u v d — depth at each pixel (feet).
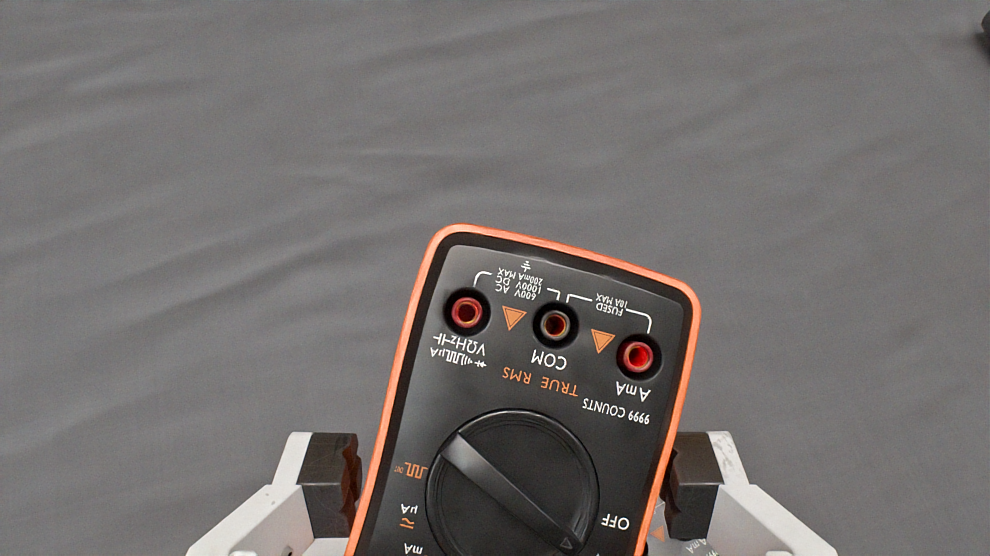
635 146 1.142
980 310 1.021
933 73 1.259
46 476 0.848
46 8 1.240
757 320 0.997
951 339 0.996
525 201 1.079
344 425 0.897
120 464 0.860
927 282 1.041
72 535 0.817
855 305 1.016
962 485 0.893
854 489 0.885
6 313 0.950
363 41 1.231
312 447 0.509
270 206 1.054
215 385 0.915
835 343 0.985
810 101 1.210
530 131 1.148
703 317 0.996
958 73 1.263
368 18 1.260
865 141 1.171
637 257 1.039
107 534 0.819
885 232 1.082
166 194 1.057
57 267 0.988
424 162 1.107
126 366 0.922
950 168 1.151
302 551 0.500
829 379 0.957
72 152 1.087
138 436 0.878
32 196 1.045
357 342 0.953
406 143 1.124
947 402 0.948
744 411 0.930
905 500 0.881
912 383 0.960
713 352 0.970
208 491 0.849
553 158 1.123
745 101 1.203
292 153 1.105
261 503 0.464
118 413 0.891
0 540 0.810
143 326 0.950
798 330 0.992
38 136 1.100
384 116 1.150
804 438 0.915
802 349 0.978
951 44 1.300
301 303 0.978
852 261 1.053
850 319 1.004
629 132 1.156
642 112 1.179
